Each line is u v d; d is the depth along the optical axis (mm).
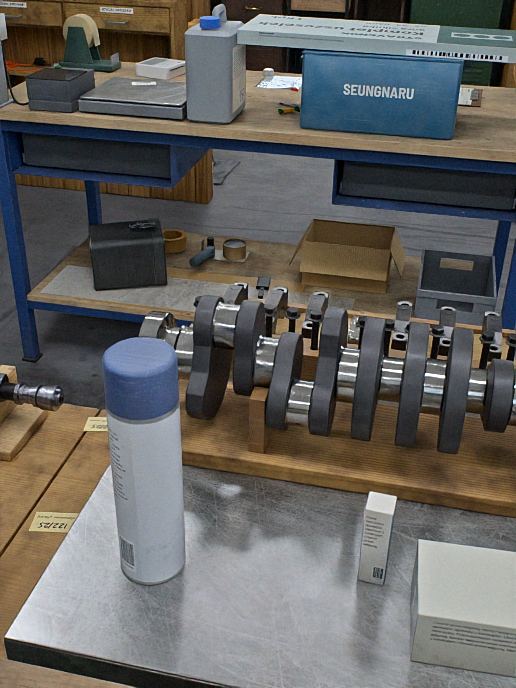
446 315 1130
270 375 901
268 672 698
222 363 964
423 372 828
